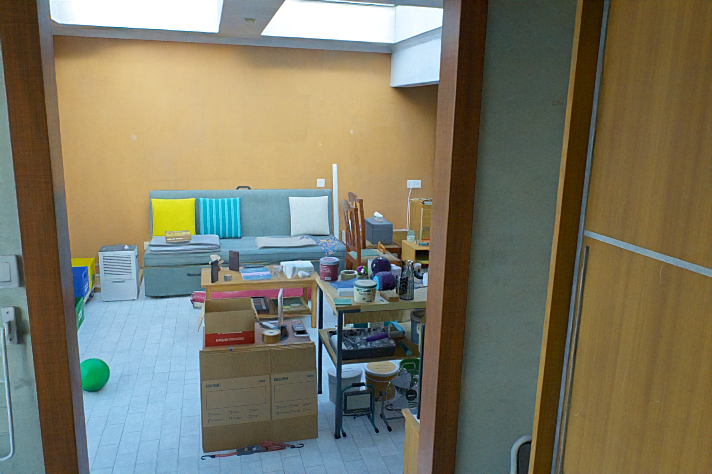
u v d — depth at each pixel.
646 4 0.998
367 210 6.379
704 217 0.894
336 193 6.166
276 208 5.891
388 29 5.655
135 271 4.991
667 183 0.964
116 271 4.948
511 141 1.644
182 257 5.052
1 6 1.243
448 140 1.609
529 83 1.619
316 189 6.011
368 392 3.049
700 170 0.899
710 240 0.885
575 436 1.232
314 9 5.433
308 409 2.952
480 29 1.535
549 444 1.302
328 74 5.944
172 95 5.599
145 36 5.400
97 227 5.684
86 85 5.384
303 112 5.962
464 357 1.762
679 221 0.942
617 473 1.106
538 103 1.640
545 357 1.246
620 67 1.065
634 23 1.027
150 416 3.145
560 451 1.287
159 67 5.514
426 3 3.664
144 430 3.006
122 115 5.521
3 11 1.246
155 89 5.547
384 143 6.262
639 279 1.034
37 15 1.265
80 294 4.569
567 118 1.144
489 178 1.651
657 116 0.981
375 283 2.891
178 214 5.506
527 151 1.664
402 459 2.811
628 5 1.040
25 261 1.368
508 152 1.649
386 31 5.655
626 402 1.076
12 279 1.372
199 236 5.394
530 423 1.885
